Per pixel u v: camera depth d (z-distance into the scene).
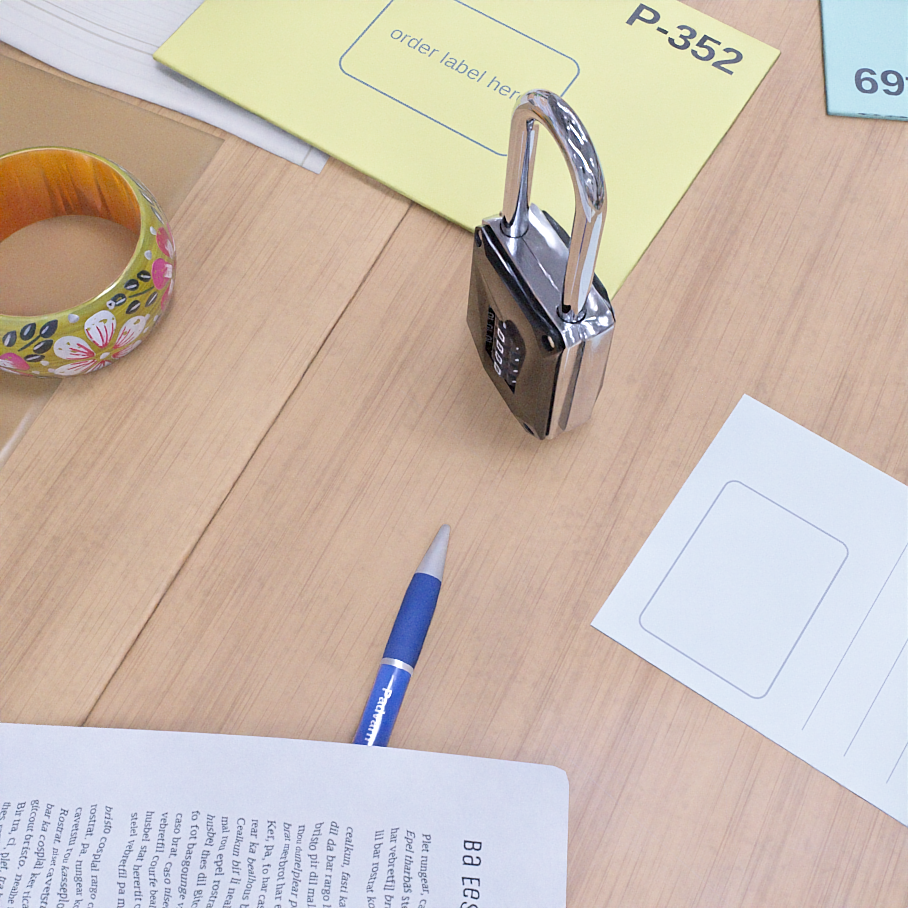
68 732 0.368
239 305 0.440
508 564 0.401
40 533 0.402
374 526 0.405
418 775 0.356
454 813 0.353
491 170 0.462
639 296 0.445
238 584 0.396
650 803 0.369
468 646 0.389
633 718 0.380
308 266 0.448
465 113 0.472
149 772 0.359
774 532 0.406
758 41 0.494
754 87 0.484
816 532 0.406
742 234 0.458
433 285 0.446
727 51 0.491
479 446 0.418
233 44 0.481
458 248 0.453
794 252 0.455
